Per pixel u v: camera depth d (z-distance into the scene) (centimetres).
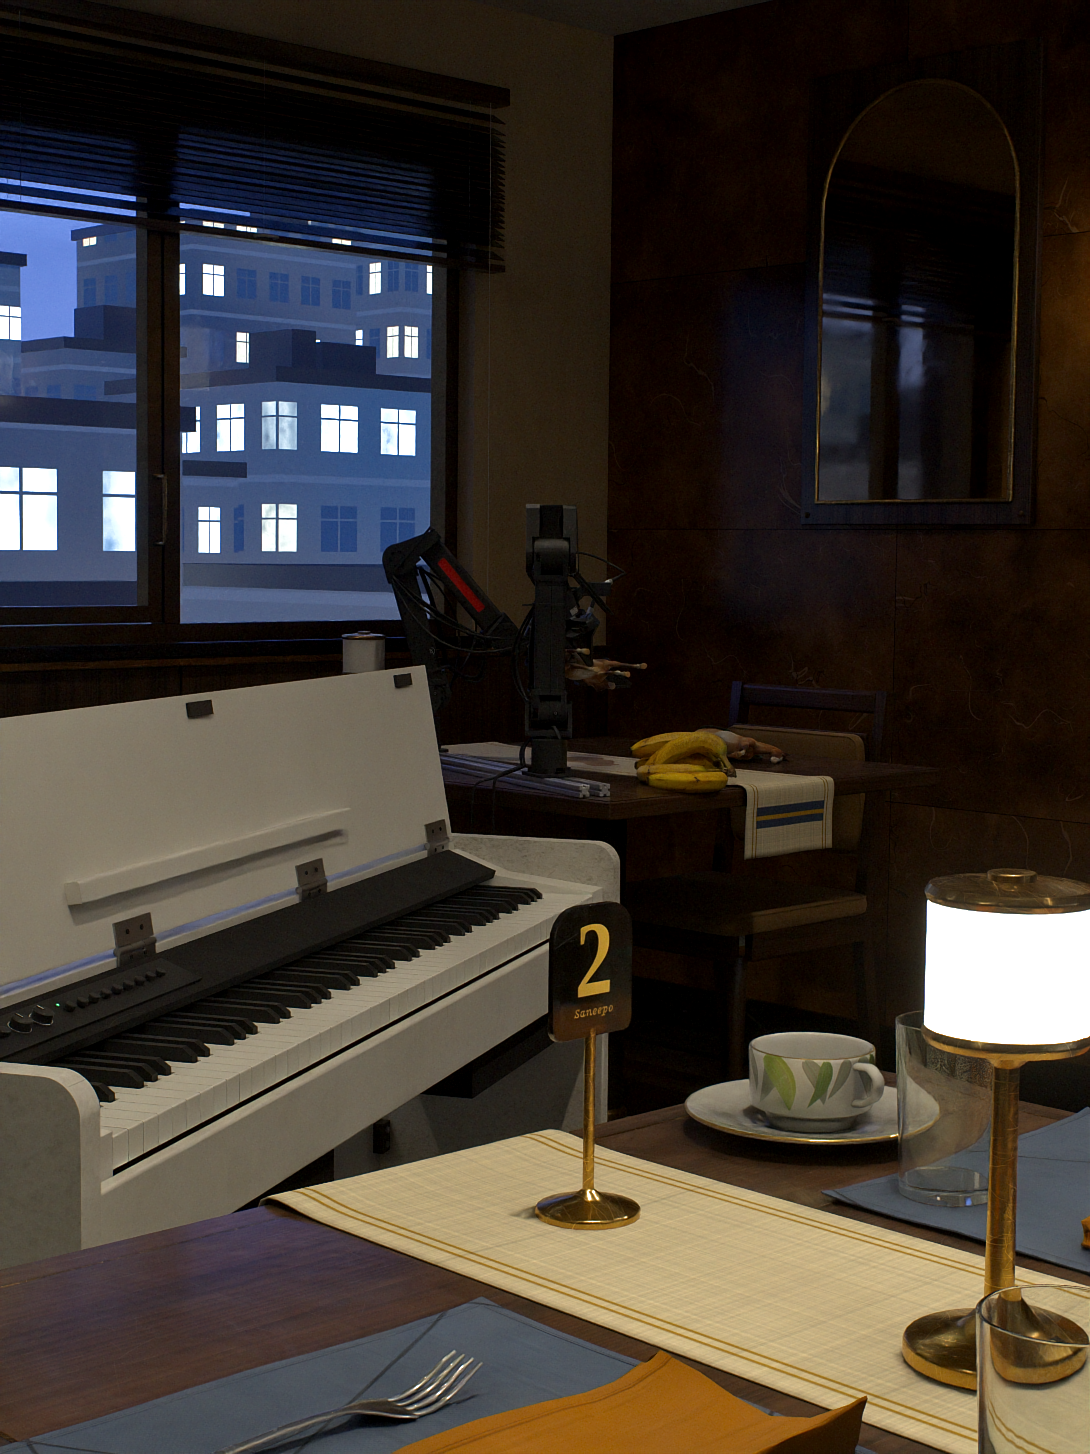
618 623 545.9
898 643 483.9
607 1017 132.1
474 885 273.7
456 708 514.3
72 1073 155.6
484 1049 234.6
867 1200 134.9
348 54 481.0
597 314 539.6
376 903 248.1
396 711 273.9
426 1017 217.6
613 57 537.4
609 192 539.7
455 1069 226.2
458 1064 227.0
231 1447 95.0
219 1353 108.9
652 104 528.9
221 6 457.1
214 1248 125.3
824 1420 92.9
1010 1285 107.9
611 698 548.9
